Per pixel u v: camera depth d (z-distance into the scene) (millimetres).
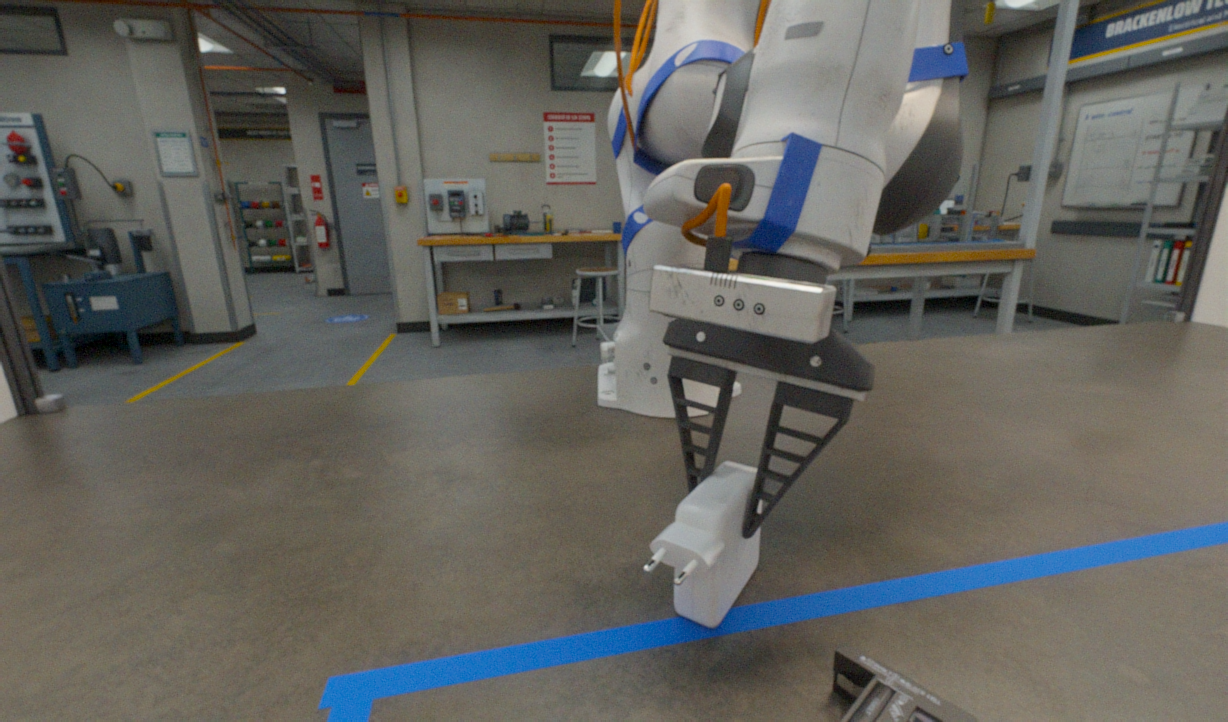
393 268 4839
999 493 460
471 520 432
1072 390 701
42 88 4134
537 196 5034
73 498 474
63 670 297
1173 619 321
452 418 639
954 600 339
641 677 287
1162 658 294
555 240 4404
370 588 357
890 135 367
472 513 442
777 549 391
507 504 454
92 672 295
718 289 272
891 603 337
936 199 385
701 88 488
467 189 4660
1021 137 5347
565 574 368
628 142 619
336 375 3776
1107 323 4681
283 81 6414
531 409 664
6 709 274
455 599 346
